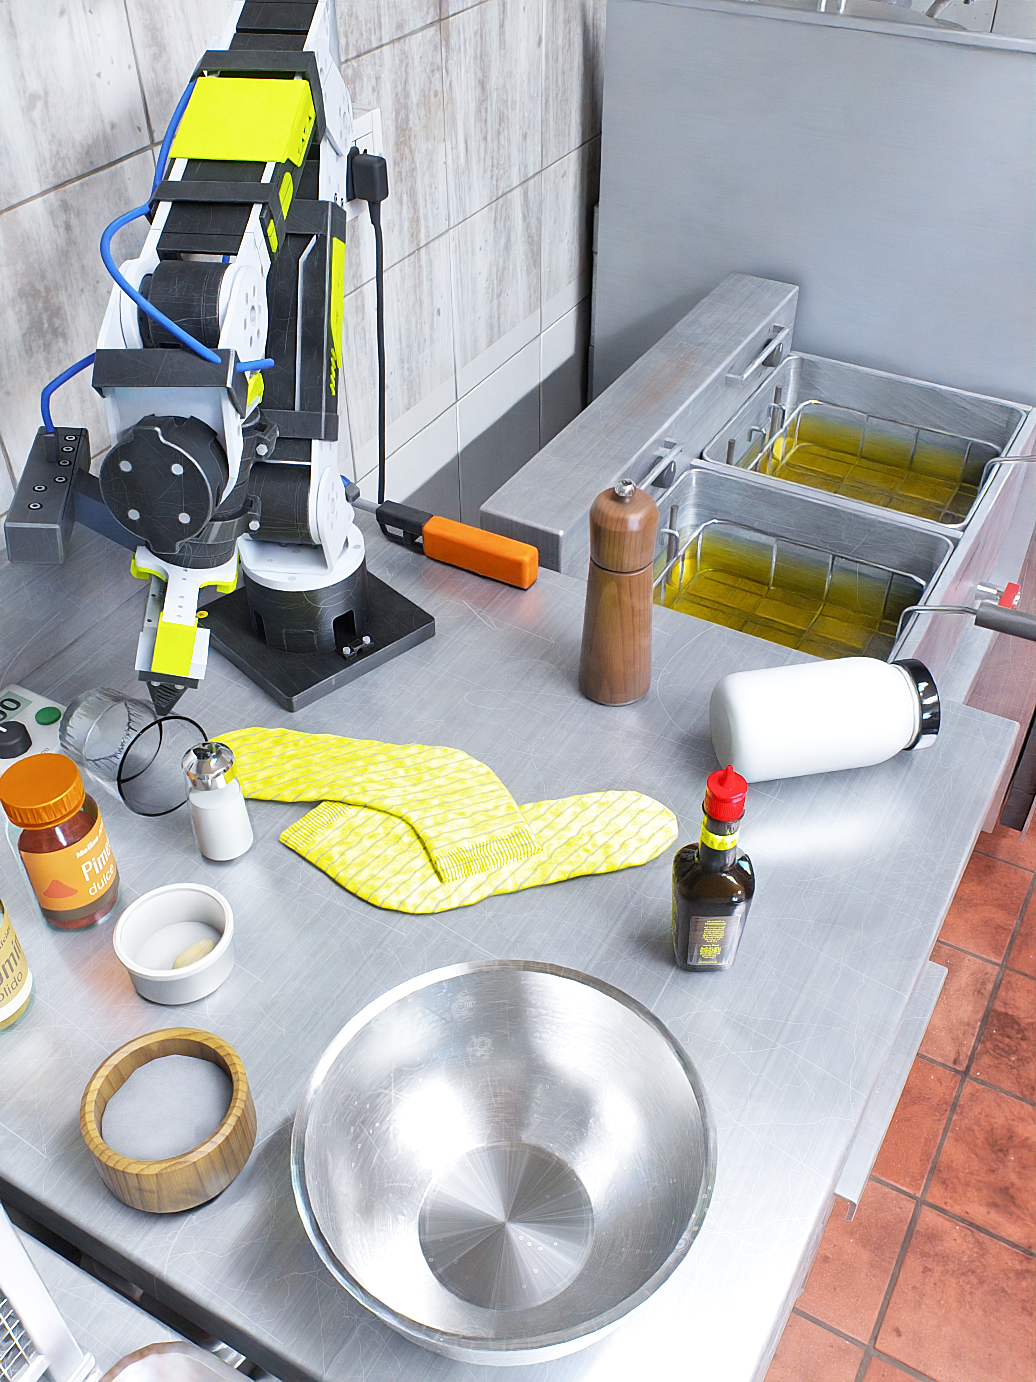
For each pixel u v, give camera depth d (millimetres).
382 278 1169
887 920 816
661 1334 626
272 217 743
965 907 1971
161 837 872
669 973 786
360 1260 625
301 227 875
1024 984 1864
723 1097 722
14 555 727
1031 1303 1523
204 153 760
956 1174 1646
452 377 1476
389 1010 666
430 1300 628
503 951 799
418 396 1424
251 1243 661
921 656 1170
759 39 1371
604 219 1584
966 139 1326
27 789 751
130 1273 671
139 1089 691
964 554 1221
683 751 933
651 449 1234
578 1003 682
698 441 1349
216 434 709
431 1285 638
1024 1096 1727
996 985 1865
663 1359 617
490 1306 634
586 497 1151
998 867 2032
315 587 956
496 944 803
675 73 1436
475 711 967
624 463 1195
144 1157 659
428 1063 698
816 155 1411
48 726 927
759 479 1323
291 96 783
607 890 836
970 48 1276
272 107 779
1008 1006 1836
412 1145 686
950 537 1246
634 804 883
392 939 807
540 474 1181
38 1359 571
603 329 1676
